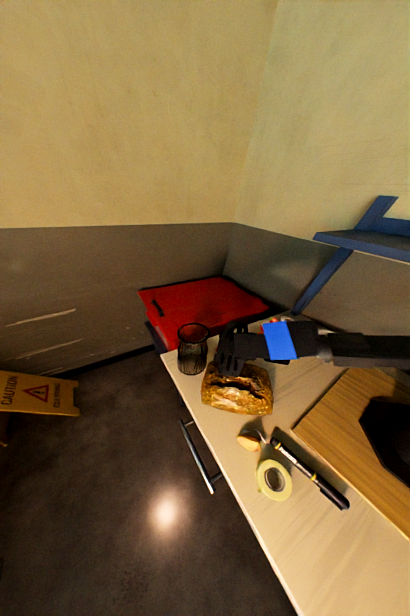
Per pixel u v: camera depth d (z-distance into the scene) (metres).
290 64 0.457
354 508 0.274
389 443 0.337
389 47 0.330
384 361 0.171
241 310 0.752
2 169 0.431
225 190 0.721
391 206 0.404
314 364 0.506
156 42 0.397
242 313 0.734
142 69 0.415
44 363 0.991
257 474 0.292
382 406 0.397
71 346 0.987
